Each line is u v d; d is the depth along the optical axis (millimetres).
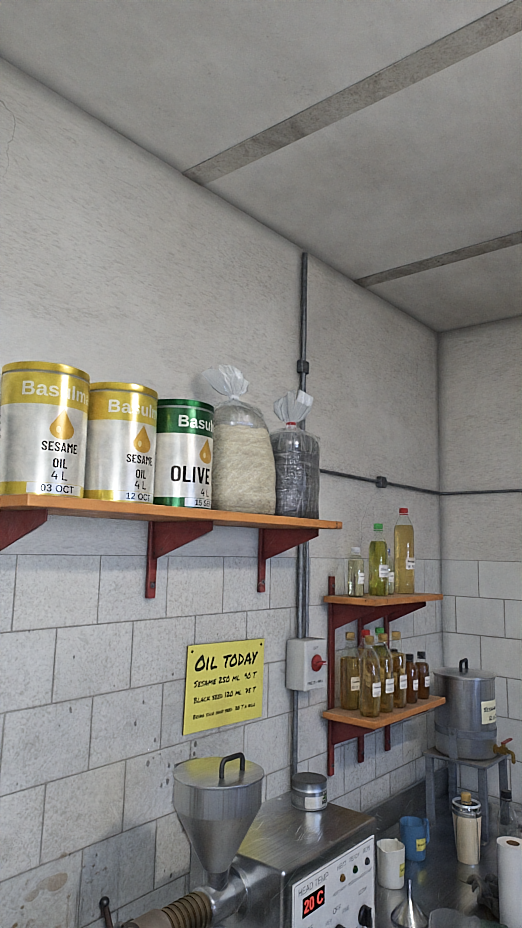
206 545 1710
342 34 1271
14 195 1352
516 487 2633
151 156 1655
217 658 1706
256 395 1912
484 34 1263
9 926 1246
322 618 2094
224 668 1724
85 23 1261
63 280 1428
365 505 2347
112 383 1288
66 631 1374
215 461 1554
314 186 1783
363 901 1425
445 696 2341
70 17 1248
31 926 1279
